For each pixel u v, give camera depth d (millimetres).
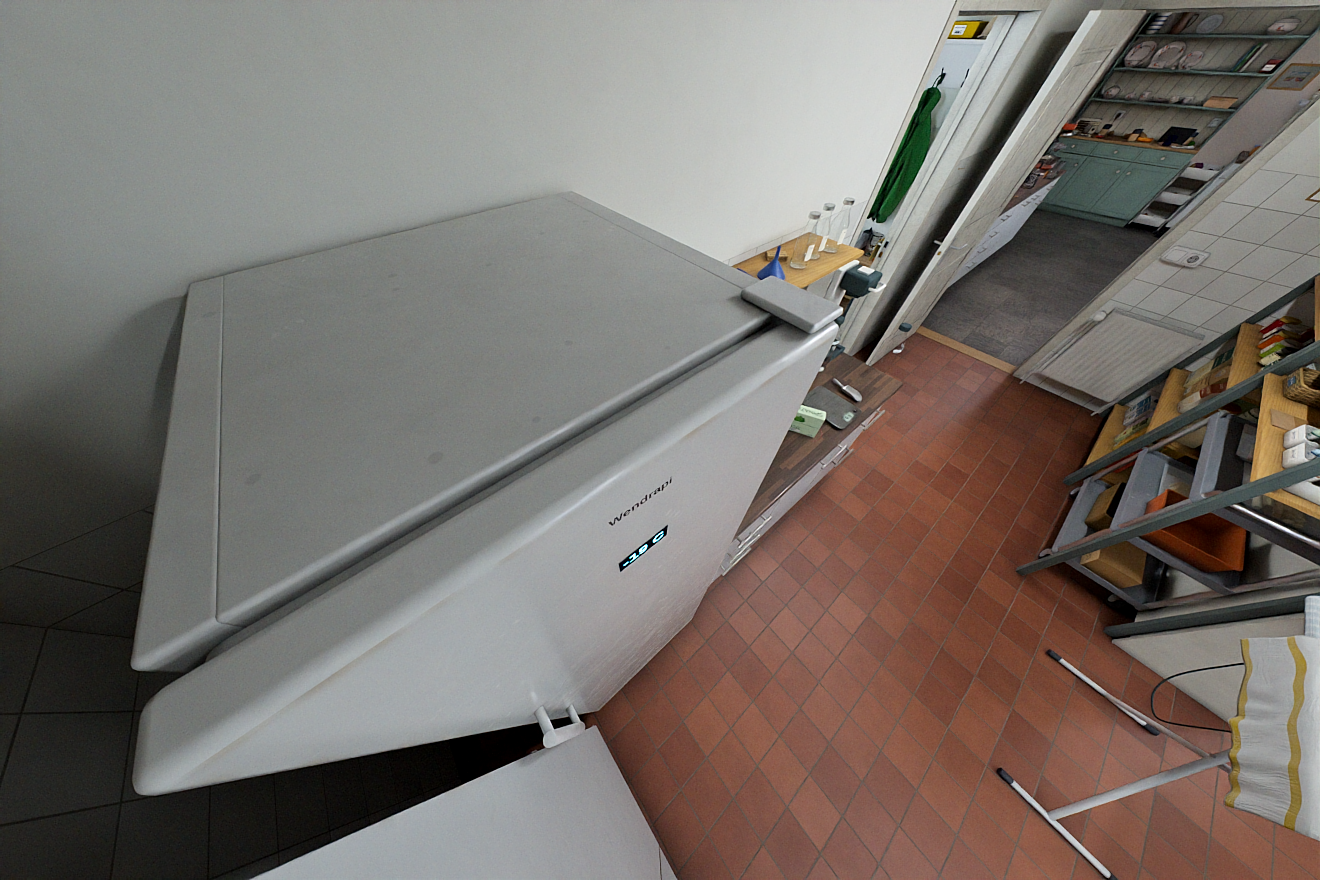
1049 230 4916
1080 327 2516
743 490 585
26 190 365
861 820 1325
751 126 902
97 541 576
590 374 325
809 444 1395
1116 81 4651
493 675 352
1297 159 1695
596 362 336
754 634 1730
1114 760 1423
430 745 1359
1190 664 1496
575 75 602
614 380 319
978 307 3642
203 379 327
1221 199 1885
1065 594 1832
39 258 393
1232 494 1199
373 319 390
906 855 1268
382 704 241
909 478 2303
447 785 1316
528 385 316
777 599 1833
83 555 576
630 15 600
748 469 513
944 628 1737
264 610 208
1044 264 4250
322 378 326
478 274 457
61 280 410
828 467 1983
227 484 251
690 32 676
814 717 1522
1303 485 1106
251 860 675
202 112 401
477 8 485
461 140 559
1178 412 2004
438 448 270
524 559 243
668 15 635
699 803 1359
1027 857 1262
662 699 1568
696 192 920
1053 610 1784
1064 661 1622
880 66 1072
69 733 560
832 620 1766
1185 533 1574
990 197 2130
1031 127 1825
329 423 289
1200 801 1347
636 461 269
